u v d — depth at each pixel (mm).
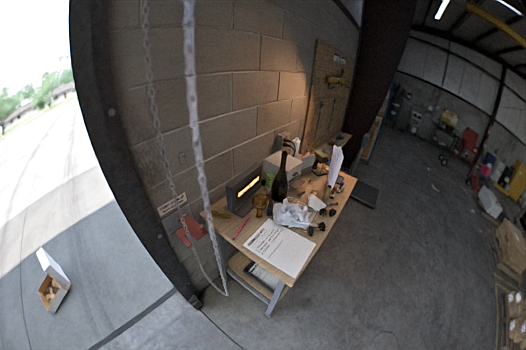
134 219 605
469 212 2229
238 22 623
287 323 1239
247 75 830
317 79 1391
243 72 803
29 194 2046
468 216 2139
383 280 1489
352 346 1011
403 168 3442
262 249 800
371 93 2330
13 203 1722
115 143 486
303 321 1248
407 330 996
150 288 1380
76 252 1471
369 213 2298
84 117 338
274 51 884
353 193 2527
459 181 3231
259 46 787
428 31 3486
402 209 2360
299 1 796
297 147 1315
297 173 1117
